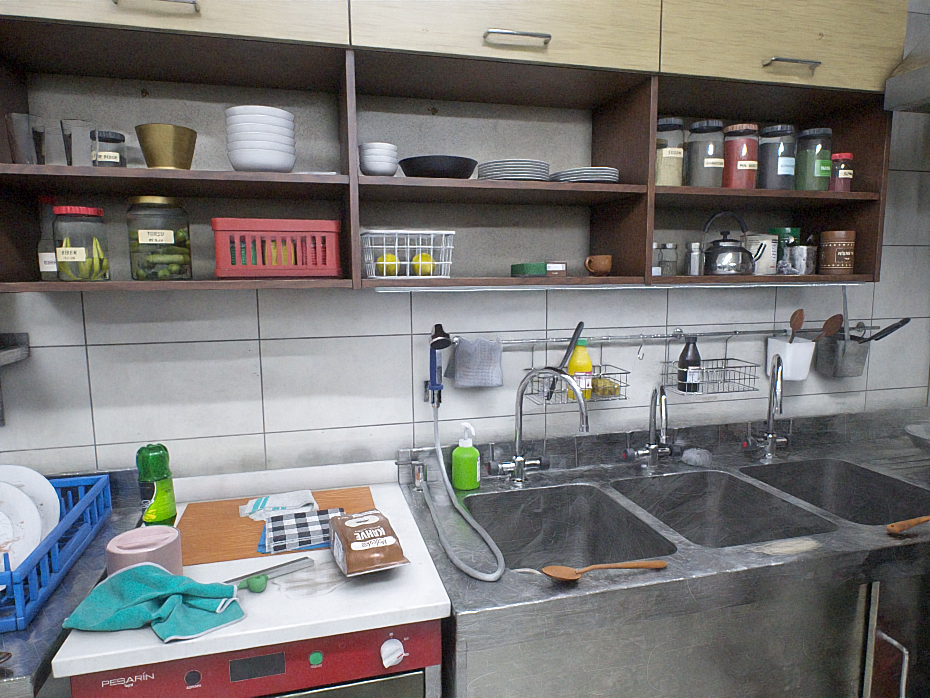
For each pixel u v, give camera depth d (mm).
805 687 1290
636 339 1831
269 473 1561
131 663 922
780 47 1463
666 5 1375
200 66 1321
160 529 1126
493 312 1704
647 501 1721
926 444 1764
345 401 1627
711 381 1915
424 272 1453
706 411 1927
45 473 1461
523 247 1697
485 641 1046
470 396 1717
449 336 1515
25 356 1399
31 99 1357
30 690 862
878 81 1548
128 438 1500
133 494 1483
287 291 1554
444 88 1490
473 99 1586
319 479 1596
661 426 1565
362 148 1310
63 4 1080
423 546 1259
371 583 1110
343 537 1137
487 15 1274
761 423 1939
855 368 1937
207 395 1535
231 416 1556
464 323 1686
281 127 1288
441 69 1352
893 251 2041
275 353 1565
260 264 1291
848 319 2030
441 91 1515
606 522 1581
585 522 1664
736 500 1706
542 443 1748
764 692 1262
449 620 1076
